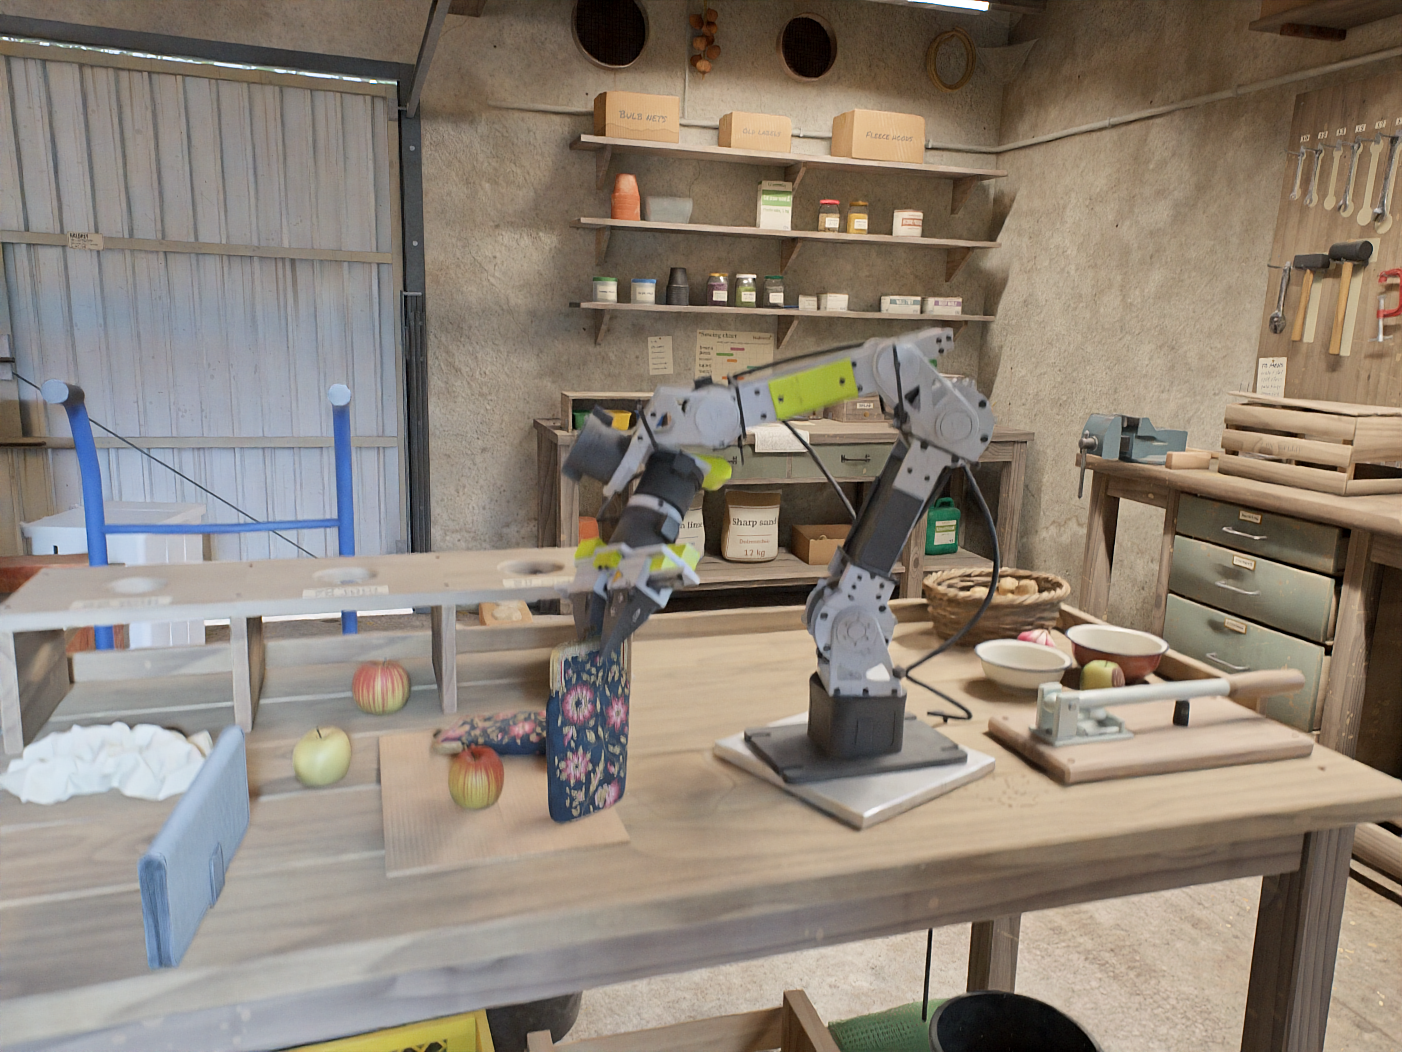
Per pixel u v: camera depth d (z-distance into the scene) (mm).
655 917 870
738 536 4421
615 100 4018
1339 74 3190
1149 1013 2010
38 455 3922
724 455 4107
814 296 4484
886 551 1056
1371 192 3061
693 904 879
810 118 4523
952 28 4647
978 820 1020
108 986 744
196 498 4116
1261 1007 1232
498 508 4427
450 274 4183
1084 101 4261
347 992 850
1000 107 4794
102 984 745
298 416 4166
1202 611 2879
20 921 816
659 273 4447
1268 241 3437
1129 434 3078
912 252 4798
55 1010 734
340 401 1523
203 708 1236
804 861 932
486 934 825
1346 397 3149
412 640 1426
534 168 4205
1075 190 4325
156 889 738
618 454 1026
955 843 974
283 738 1158
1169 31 3824
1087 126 4208
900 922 1013
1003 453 4510
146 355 3967
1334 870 1173
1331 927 1189
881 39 4554
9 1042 729
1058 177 4425
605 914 855
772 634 1589
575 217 4292
